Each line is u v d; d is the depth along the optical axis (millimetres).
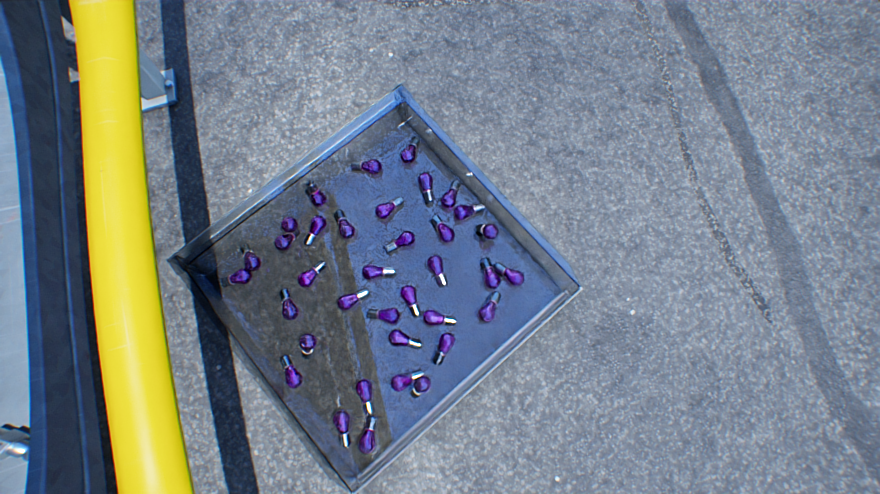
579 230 813
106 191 352
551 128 859
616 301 784
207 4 920
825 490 714
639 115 868
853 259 806
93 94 373
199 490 706
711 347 768
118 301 332
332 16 912
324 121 858
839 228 820
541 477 718
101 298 332
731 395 749
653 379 755
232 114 859
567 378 754
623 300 785
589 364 760
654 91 880
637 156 848
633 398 747
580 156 846
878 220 825
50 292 452
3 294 475
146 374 326
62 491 409
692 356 764
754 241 812
